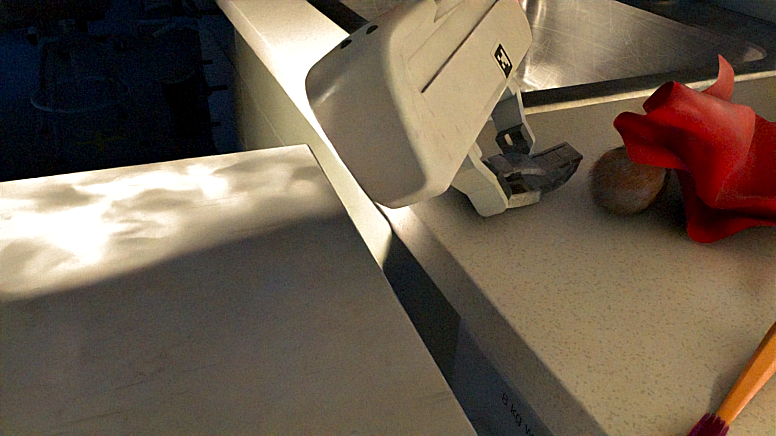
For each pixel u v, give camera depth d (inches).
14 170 86.17
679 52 29.62
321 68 10.50
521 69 40.78
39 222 11.74
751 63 23.85
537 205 14.28
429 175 10.12
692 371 9.98
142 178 13.32
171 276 10.49
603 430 8.94
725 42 27.36
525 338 10.50
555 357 10.14
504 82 13.53
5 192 12.62
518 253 12.62
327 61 10.49
